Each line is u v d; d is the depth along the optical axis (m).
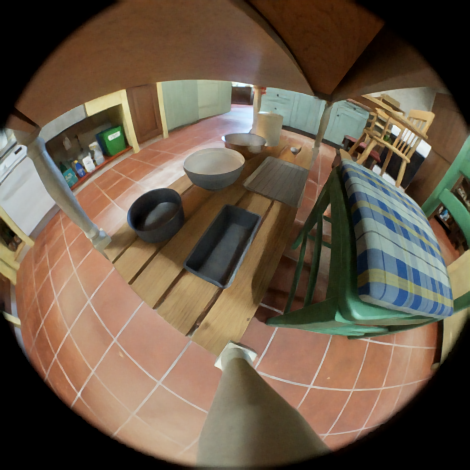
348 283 0.135
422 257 0.103
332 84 0.221
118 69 0.086
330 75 0.155
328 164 1.381
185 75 0.305
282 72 0.222
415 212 0.180
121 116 1.023
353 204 0.195
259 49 0.099
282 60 0.131
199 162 0.655
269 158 0.821
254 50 0.105
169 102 1.491
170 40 0.058
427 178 0.803
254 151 0.725
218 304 0.338
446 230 0.884
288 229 0.507
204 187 0.548
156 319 0.433
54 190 0.178
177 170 1.089
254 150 0.719
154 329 0.405
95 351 0.257
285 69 0.186
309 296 0.262
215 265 0.408
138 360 0.303
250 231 0.492
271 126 0.886
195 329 0.304
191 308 0.325
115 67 0.074
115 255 0.393
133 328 0.387
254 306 0.338
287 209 0.573
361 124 1.356
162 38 0.050
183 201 0.575
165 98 1.397
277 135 0.955
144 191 0.912
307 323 0.184
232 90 4.575
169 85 1.303
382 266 0.105
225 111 3.027
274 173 0.745
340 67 0.097
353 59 0.058
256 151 0.732
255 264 0.418
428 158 0.725
